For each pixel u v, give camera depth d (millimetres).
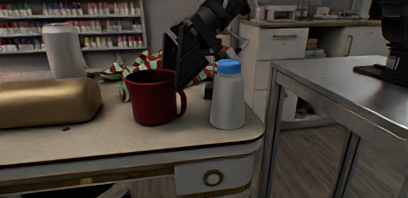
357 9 1957
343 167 888
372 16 1656
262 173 815
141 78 419
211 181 375
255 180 1345
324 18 1712
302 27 1504
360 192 1255
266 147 764
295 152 1595
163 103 373
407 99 405
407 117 341
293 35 1478
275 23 1453
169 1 1703
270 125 730
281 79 635
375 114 357
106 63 1798
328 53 1725
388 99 405
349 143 858
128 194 1190
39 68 1730
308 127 1915
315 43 1717
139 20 1665
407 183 317
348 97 415
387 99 405
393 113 354
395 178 1353
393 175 1377
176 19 1759
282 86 683
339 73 557
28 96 370
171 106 387
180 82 356
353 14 1788
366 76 533
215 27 388
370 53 1664
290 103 1715
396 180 1338
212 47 365
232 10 395
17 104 365
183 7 1735
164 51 428
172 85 375
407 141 315
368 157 1538
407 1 411
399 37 452
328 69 592
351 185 1303
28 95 370
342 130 1866
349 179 902
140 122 385
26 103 367
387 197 1222
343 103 419
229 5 389
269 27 1458
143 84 348
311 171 1414
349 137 848
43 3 1526
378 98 410
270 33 1483
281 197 1225
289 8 1483
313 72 567
